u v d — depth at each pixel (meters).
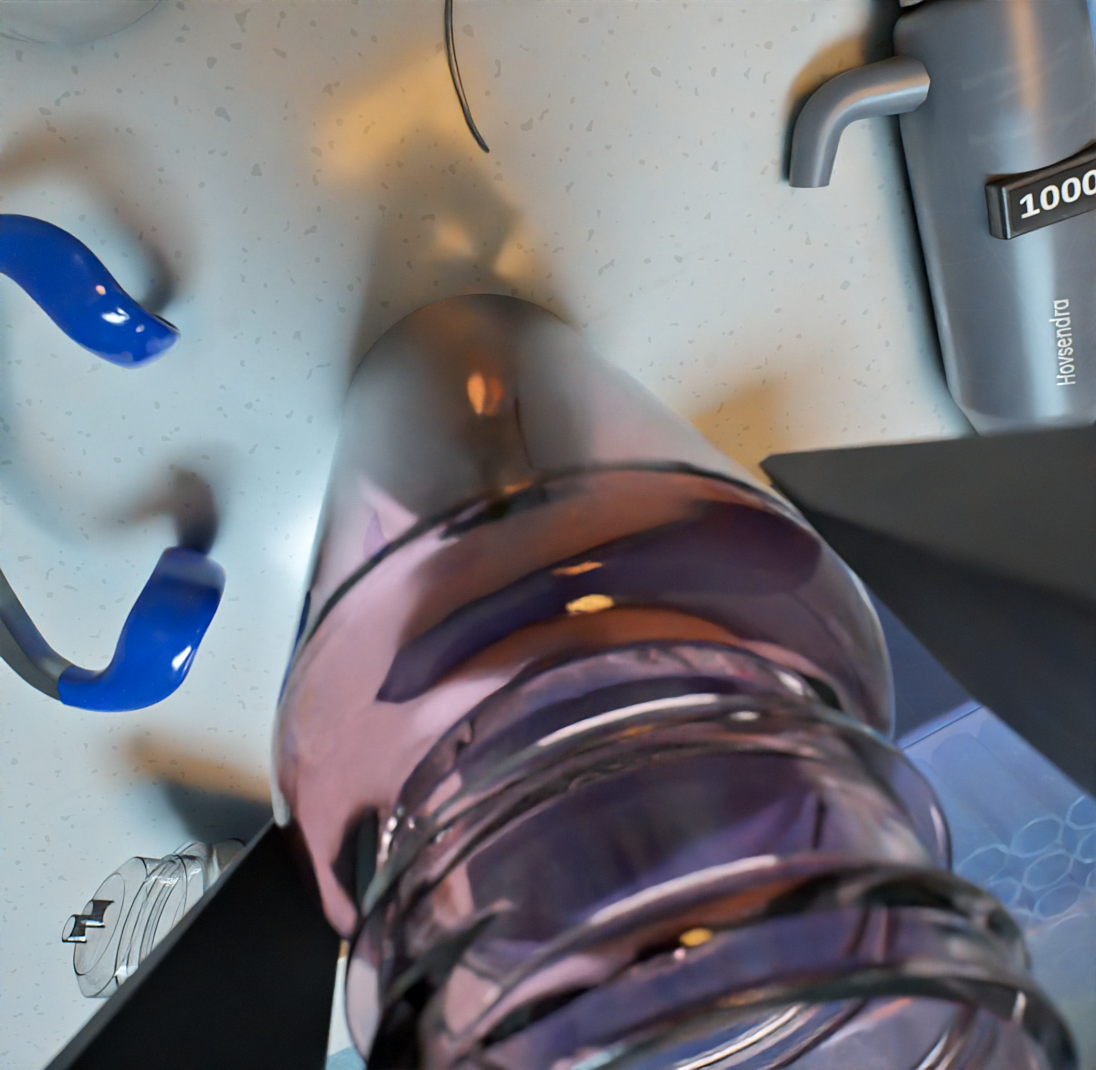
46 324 0.121
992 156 0.111
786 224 0.135
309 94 0.114
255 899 0.056
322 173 0.119
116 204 0.116
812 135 0.121
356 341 0.131
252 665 0.154
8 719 0.150
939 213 0.123
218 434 0.133
